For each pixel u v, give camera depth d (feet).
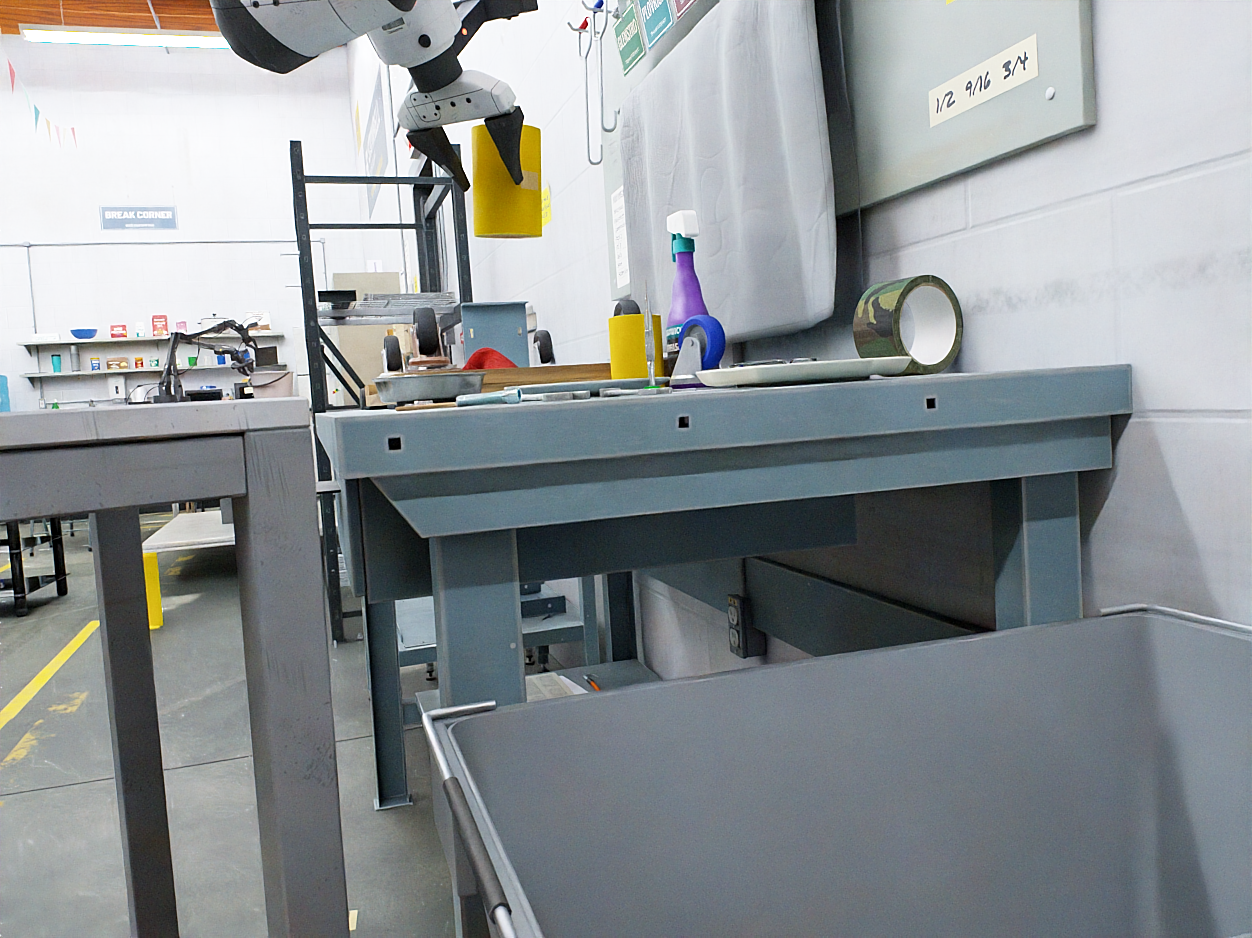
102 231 31.250
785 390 2.579
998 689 2.498
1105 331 2.988
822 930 2.308
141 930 2.785
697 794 2.250
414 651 7.666
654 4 5.719
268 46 2.775
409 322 14.150
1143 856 2.564
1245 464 2.574
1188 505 2.753
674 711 2.251
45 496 1.422
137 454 1.495
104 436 1.463
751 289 4.685
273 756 1.622
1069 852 2.518
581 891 2.156
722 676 2.294
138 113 31.403
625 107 6.179
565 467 2.455
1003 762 2.485
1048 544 3.017
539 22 8.997
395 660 7.043
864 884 2.349
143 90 31.416
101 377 31.423
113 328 31.085
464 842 1.493
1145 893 2.554
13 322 30.631
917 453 2.754
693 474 2.559
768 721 2.314
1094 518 3.089
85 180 31.045
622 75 6.803
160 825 2.812
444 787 1.709
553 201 9.042
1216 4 2.552
